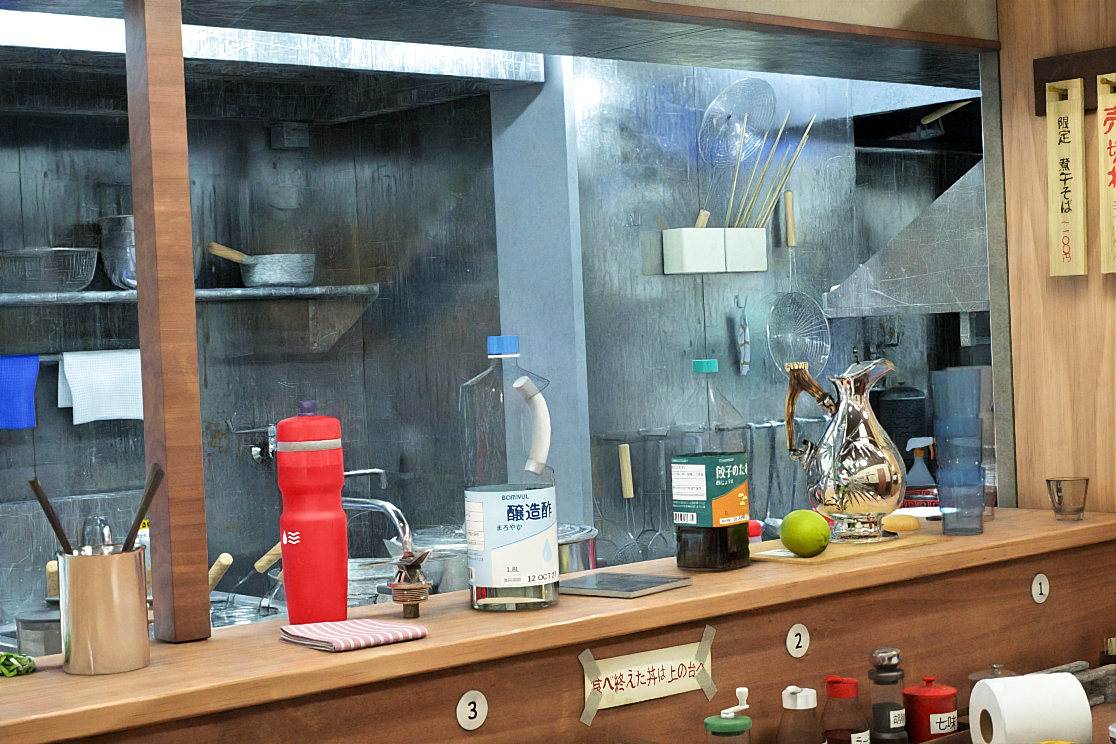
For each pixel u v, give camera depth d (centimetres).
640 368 457.4
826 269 503.1
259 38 365.4
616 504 451.4
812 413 498.5
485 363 445.4
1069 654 270.3
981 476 329.0
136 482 440.2
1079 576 272.2
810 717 233.3
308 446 204.9
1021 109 296.1
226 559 362.1
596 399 447.7
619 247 453.4
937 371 639.7
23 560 410.3
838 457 257.7
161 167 199.7
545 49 286.3
